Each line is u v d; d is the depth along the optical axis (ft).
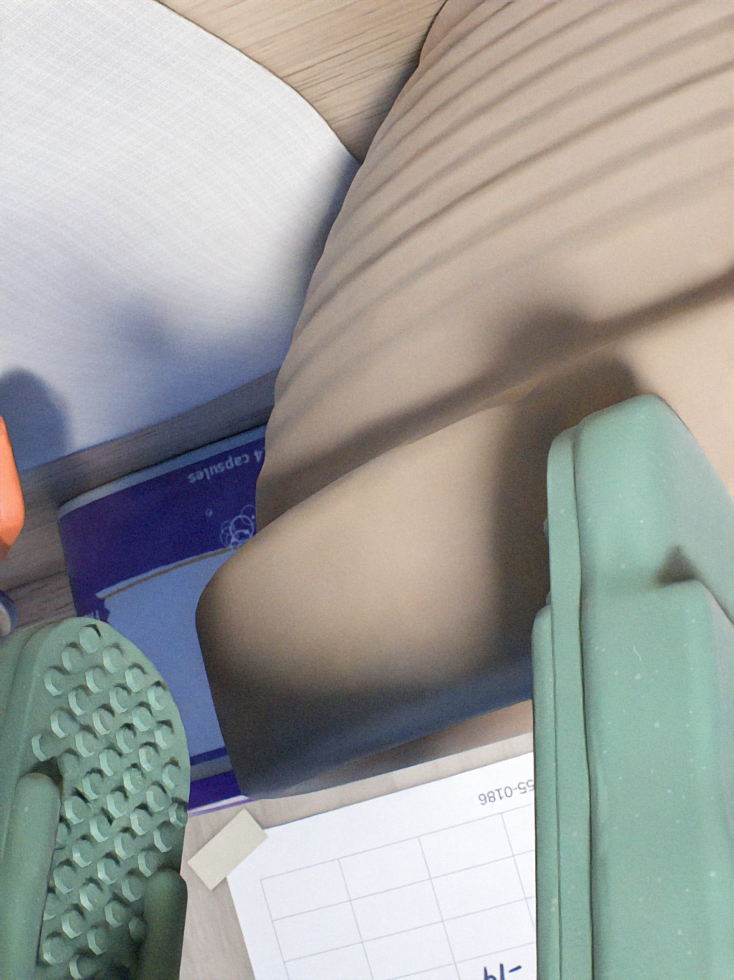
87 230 1.230
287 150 1.184
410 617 0.723
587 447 0.519
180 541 1.966
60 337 1.446
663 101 0.736
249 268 1.410
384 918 2.337
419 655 0.721
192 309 1.476
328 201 1.304
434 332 0.780
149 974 0.591
